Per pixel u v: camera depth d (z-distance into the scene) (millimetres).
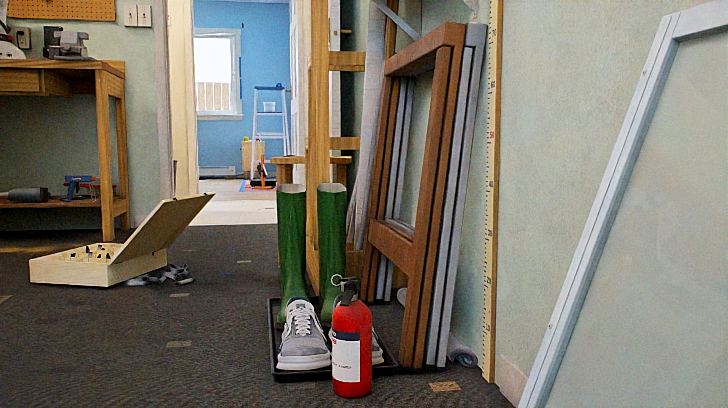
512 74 1151
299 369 1274
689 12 565
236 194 5927
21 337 1569
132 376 1306
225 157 8554
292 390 1231
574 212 935
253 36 8445
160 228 2171
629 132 594
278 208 1741
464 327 1452
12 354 1442
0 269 2414
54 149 3474
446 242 1297
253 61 8481
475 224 1364
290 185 1830
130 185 3568
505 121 1188
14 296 1988
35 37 3395
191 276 2284
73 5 3391
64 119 3467
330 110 2878
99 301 1925
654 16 738
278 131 8645
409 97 1822
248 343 1520
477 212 1350
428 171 1274
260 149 8213
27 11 3354
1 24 3011
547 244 1025
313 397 1197
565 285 613
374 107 1978
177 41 4986
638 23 769
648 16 749
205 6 8292
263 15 8439
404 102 1822
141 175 3573
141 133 3548
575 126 927
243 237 3227
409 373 1321
